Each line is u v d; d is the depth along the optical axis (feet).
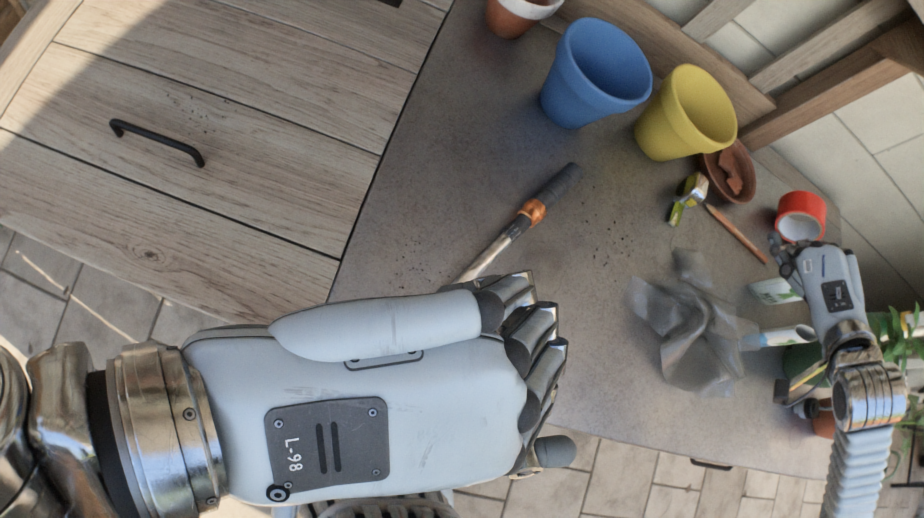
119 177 1.288
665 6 1.941
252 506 3.613
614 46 1.717
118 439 0.322
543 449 0.691
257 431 0.415
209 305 1.326
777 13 1.695
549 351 0.715
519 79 1.897
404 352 0.490
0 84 1.143
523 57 1.934
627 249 1.901
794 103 1.963
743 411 1.977
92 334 3.408
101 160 1.271
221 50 1.486
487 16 1.850
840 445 1.200
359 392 0.459
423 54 1.765
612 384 1.747
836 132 2.200
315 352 0.458
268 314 1.385
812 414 1.974
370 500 2.229
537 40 1.987
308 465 0.443
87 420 0.309
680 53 2.022
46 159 1.194
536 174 1.820
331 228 1.507
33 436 0.274
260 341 0.445
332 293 1.468
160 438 0.338
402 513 2.130
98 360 3.386
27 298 3.206
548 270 1.748
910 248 2.824
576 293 1.770
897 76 1.442
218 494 0.391
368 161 1.597
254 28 1.546
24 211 1.140
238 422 0.408
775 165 2.478
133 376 0.354
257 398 0.417
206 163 1.401
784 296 1.992
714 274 2.065
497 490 4.392
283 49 1.570
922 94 1.614
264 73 1.528
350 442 0.456
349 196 1.549
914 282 3.224
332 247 1.496
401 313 0.490
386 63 1.700
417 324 0.489
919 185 2.193
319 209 1.506
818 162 2.506
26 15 1.206
